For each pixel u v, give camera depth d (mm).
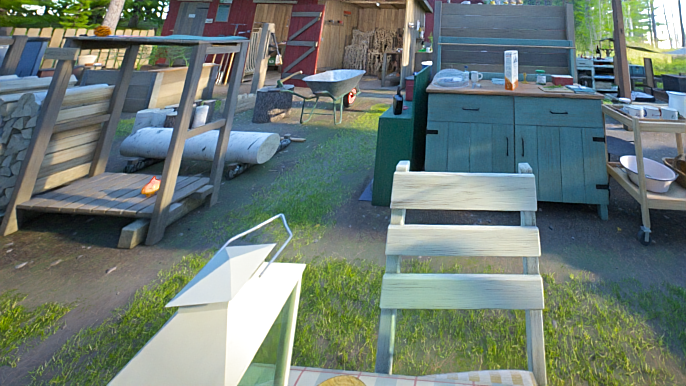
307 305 997
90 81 3265
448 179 620
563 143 1588
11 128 1399
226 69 5121
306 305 997
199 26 5328
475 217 1510
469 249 572
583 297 1057
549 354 864
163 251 1219
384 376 337
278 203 1582
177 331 214
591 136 1591
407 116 1719
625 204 1672
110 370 792
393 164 1629
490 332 924
